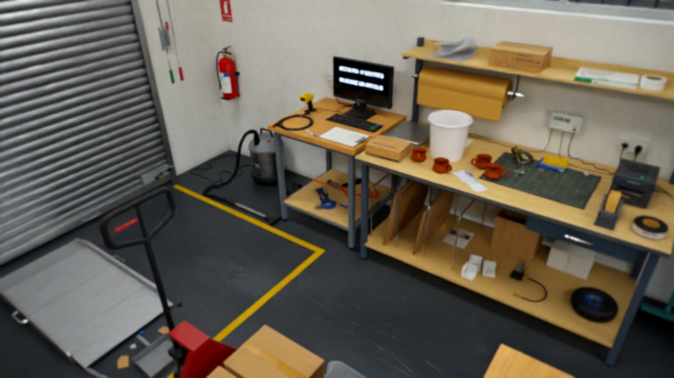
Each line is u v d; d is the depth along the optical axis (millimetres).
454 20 3140
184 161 4811
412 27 3341
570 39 2775
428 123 3581
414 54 3128
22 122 3413
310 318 3065
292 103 4381
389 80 3425
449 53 2979
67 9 3436
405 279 3367
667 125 2668
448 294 3227
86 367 2680
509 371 1631
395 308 3125
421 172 2919
